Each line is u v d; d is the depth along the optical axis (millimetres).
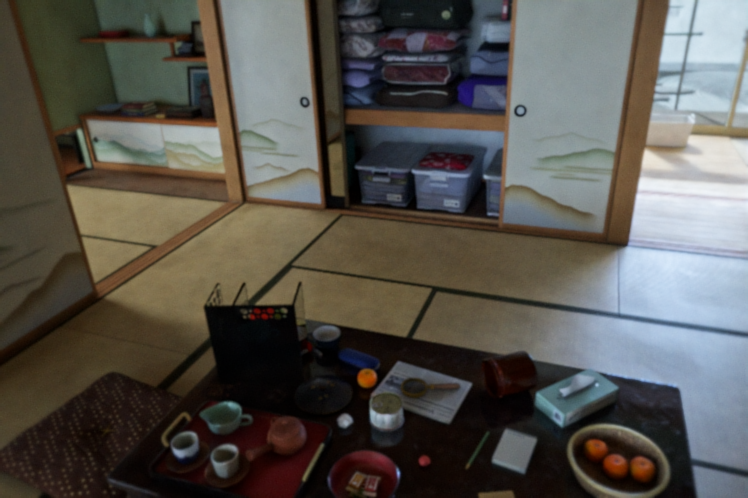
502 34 3591
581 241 3703
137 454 1731
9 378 2649
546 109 3494
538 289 3182
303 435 1687
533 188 3731
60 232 3018
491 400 1884
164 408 2294
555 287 3194
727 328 2780
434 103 3892
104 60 5573
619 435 1664
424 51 3806
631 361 2582
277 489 1584
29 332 2915
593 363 2580
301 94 4029
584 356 2628
